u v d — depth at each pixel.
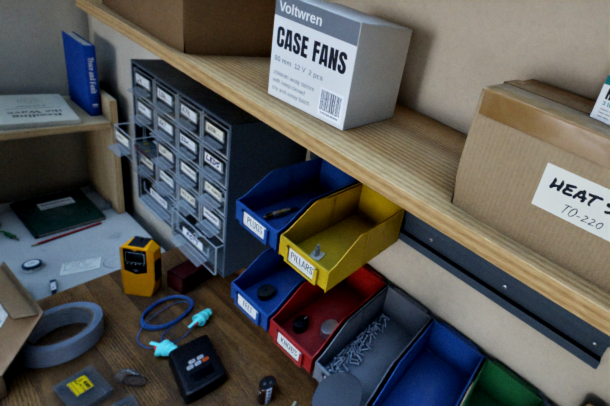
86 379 0.613
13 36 0.977
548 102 0.303
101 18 0.556
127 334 0.710
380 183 0.333
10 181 1.090
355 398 0.460
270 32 0.568
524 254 0.284
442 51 0.512
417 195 0.319
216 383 0.663
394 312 0.650
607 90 0.286
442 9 0.499
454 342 0.592
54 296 0.735
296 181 0.630
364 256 0.528
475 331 0.585
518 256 0.279
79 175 1.231
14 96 0.988
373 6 0.556
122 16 0.551
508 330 0.552
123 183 1.210
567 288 0.262
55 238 1.014
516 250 0.286
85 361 0.649
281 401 0.682
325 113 0.405
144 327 0.727
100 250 1.025
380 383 0.503
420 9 0.516
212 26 0.493
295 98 0.420
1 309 0.595
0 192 1.081
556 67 0.439
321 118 0.409
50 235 1.022
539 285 0.273
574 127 0.256
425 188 0.335
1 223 1.012
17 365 0.615
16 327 0.577
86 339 0.655
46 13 1.011
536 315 0.519
